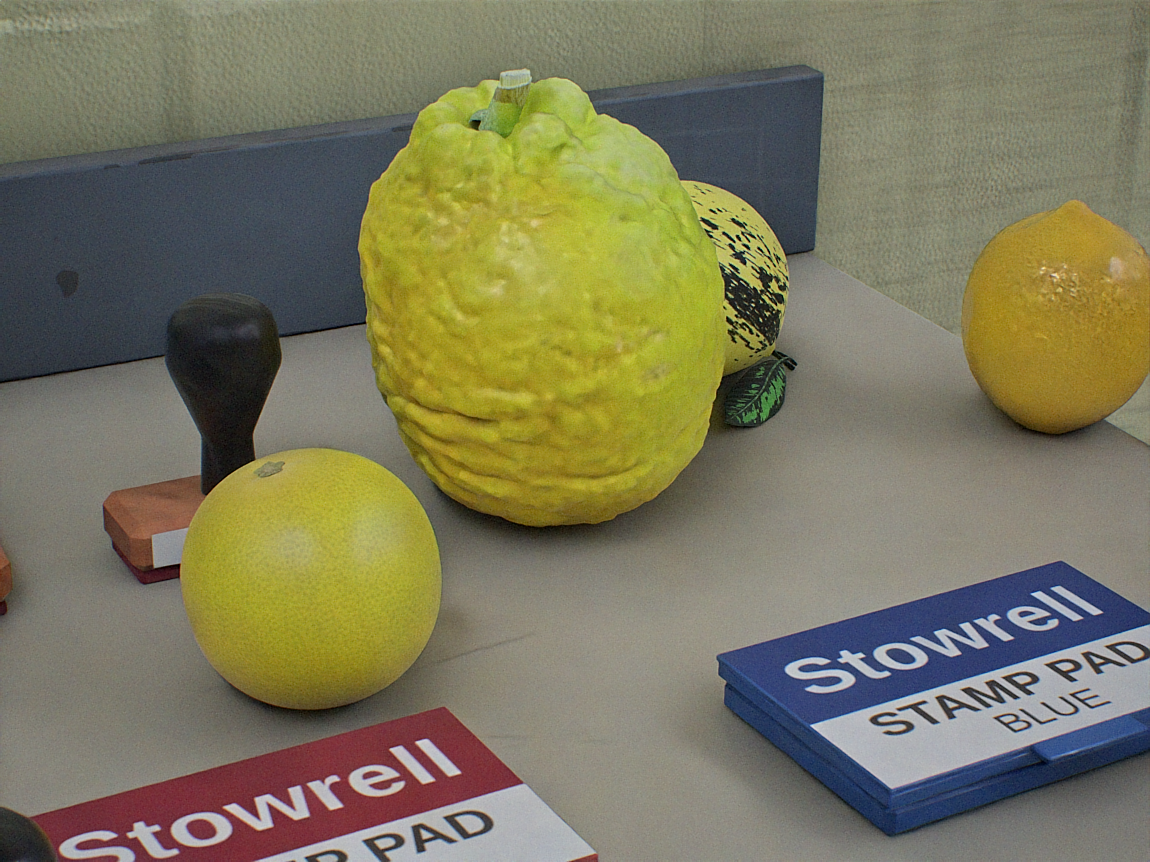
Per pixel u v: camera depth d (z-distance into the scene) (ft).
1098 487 2.389
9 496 2.336
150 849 1.693
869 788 1.803
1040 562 2.235
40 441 2.458
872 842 1.802
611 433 2.150
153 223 2.607
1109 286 2.389
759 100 2.904
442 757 1.812
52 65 2.582
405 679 2.018
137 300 2.631
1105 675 1.940
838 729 1.857
